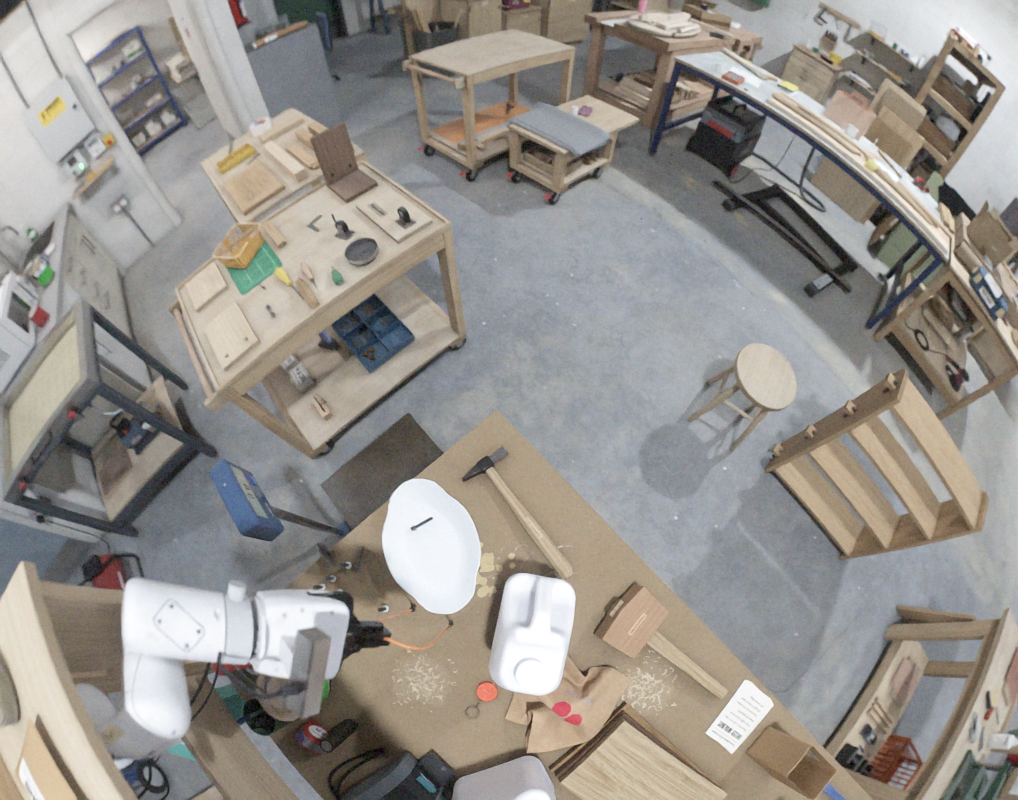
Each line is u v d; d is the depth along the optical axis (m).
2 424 0.885
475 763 0.650
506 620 0.558
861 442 1.188
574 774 0.594
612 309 2.110
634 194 2.481
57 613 0.213
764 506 1.731
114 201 1.860
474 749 0.662
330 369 1.772
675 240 2.325
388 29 3.922
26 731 0.106
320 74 2.375
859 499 1.378
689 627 0.750
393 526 0.803
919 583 1.526
